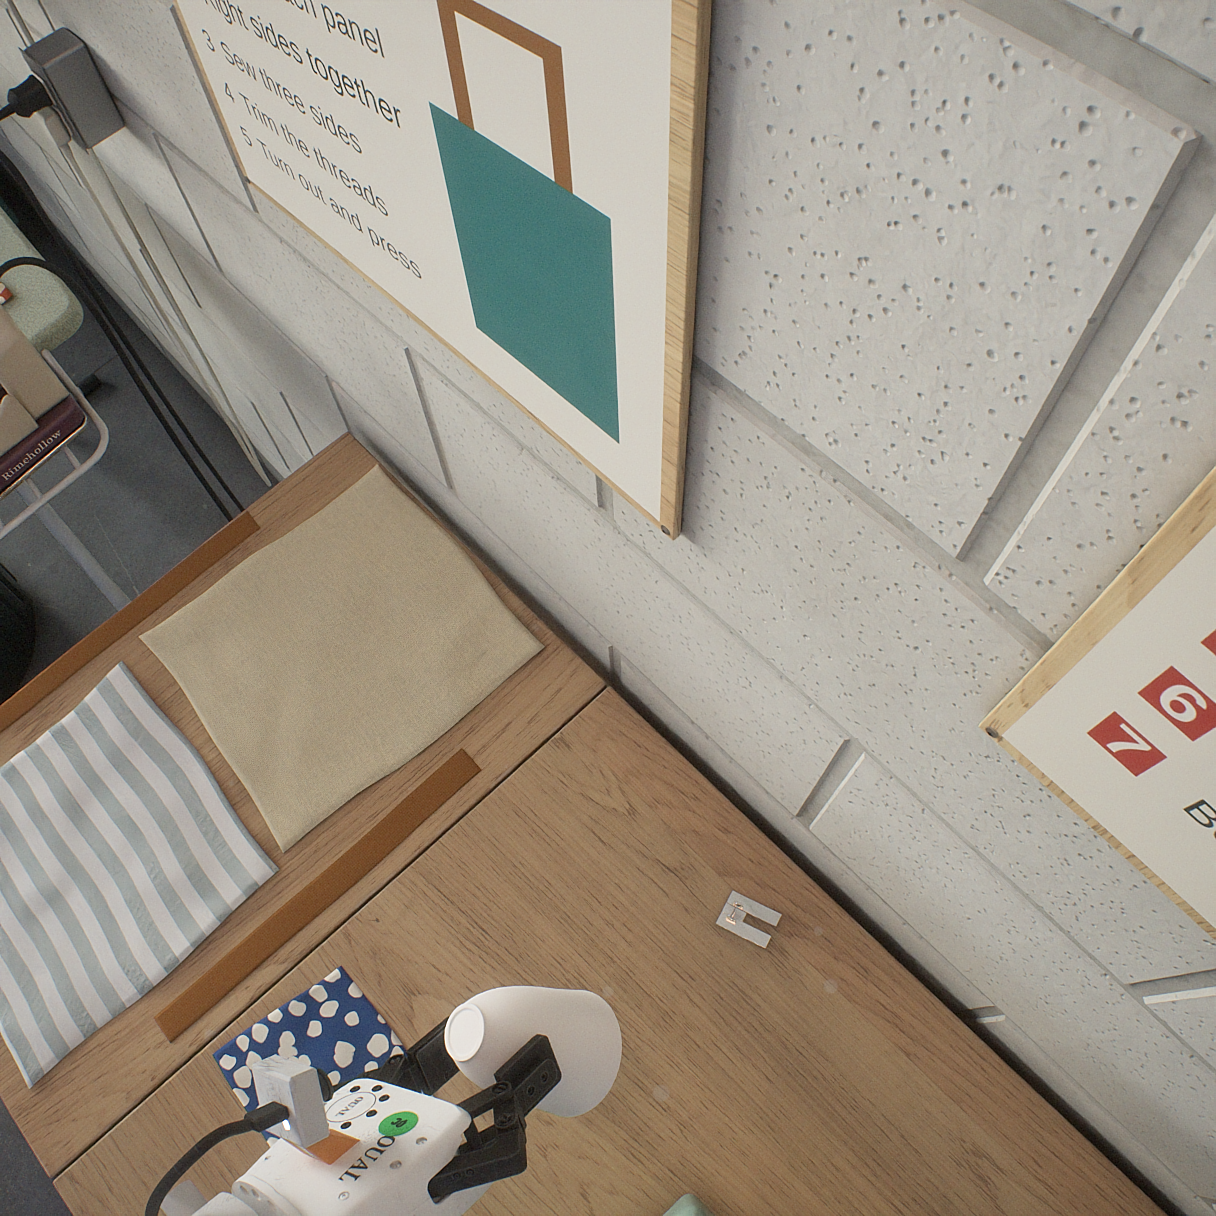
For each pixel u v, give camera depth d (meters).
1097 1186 0.636
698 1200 0.622
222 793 0.795
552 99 0.324
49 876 0.767
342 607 0.865
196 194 0.837
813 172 0.268
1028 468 0.287
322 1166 0.423
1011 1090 0.671
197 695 0.837
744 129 0.276
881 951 0.723
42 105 0.800
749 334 0.351
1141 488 0.251
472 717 0.821
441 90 0.375
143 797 0.797
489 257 0.452
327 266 0.682
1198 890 0.339
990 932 0.563
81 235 1.787
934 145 0.228
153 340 1.978
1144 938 0.414
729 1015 0.708
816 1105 0.676
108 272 1.825
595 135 0.321
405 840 0.777
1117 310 0.222
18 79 1.185
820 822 0.677
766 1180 0.654
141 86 0.737
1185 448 0.230
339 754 0.810
